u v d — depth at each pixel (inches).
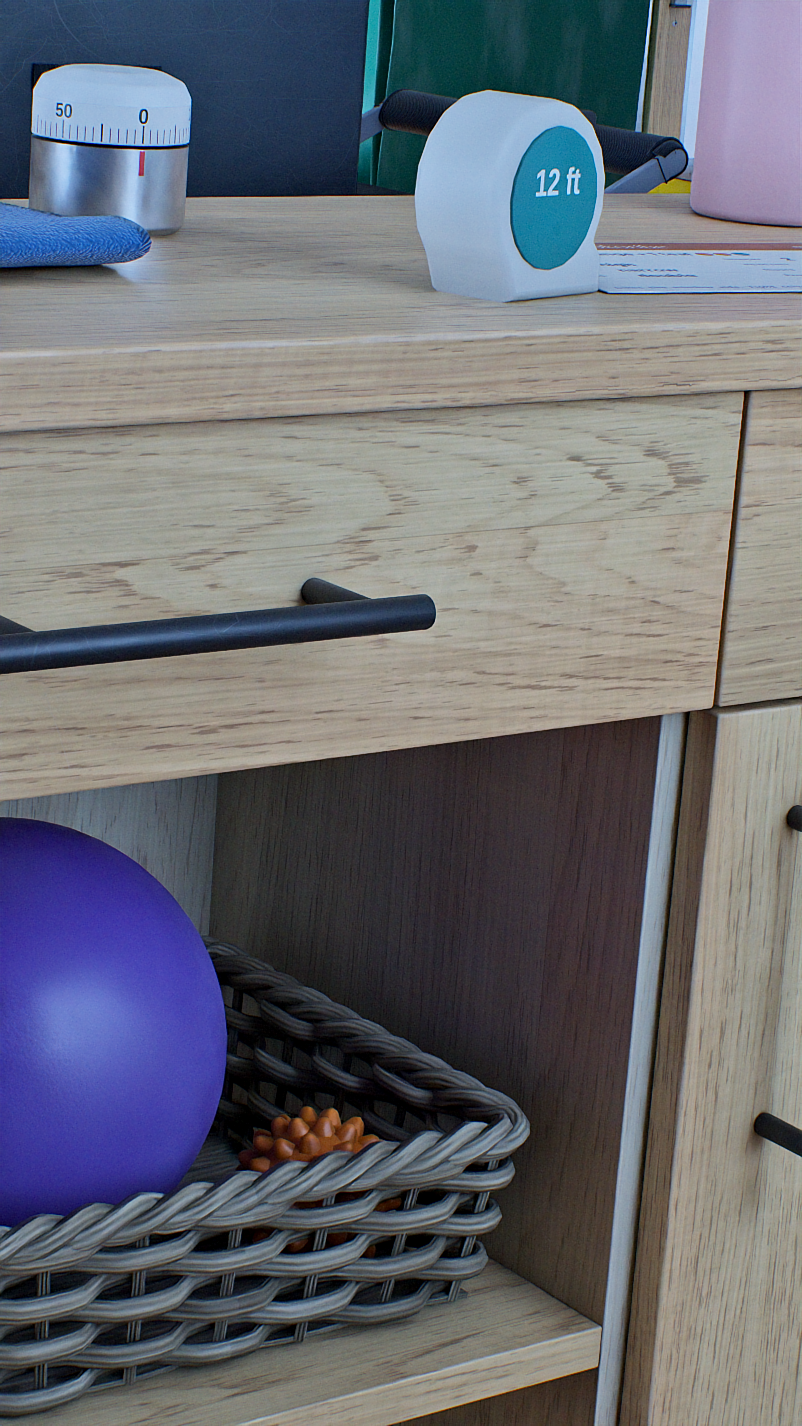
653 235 56.03
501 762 52.88
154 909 50.45
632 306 47.46
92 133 50.32
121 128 50.31
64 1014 48.47
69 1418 47.91
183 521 42.57
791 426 48.57
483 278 46.87
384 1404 49.74
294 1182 48.97
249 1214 48.58
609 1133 51.58
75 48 141.94
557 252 47.30
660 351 46.05
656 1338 51.83
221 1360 49.46
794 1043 51.97
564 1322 52.18
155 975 49.59
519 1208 53.64
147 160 50.61
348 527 44.18
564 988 52.13
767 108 58.00
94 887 49.84
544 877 52.27
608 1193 51.74
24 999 48.35
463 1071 54.51
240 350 41.85
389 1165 49.96
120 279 46.34
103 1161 49.02
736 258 53.41
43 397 40.31
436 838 54.48
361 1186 49.86
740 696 49.34
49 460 41.14
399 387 43.50
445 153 46.54
